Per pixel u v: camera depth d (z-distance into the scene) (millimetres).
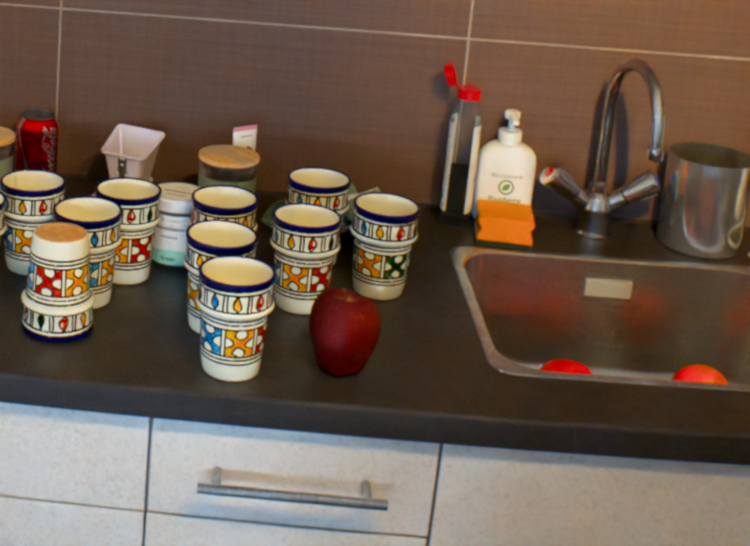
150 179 1852
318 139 1891
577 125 1850
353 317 1335
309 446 1339
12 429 1368
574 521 1330
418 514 1344
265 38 1868
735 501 1308
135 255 1558
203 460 1354
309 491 1350
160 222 1615
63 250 1394
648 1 1804
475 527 1341
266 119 1893
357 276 1572
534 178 1873
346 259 1684
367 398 1322
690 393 1357
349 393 1331
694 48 1812
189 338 1437
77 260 1402
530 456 1319
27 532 1393
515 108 1854
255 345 1338
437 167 1883
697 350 1725
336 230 1496
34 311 1410
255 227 1559
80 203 1536
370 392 1335
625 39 1819
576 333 1737
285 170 1906
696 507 1314
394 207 1603
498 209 1778
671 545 1325
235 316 1315
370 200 1603
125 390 1324
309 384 1346
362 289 1569
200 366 1373
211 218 1533
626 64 1715
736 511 1311
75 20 1889
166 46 1884
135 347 1409
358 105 1875
